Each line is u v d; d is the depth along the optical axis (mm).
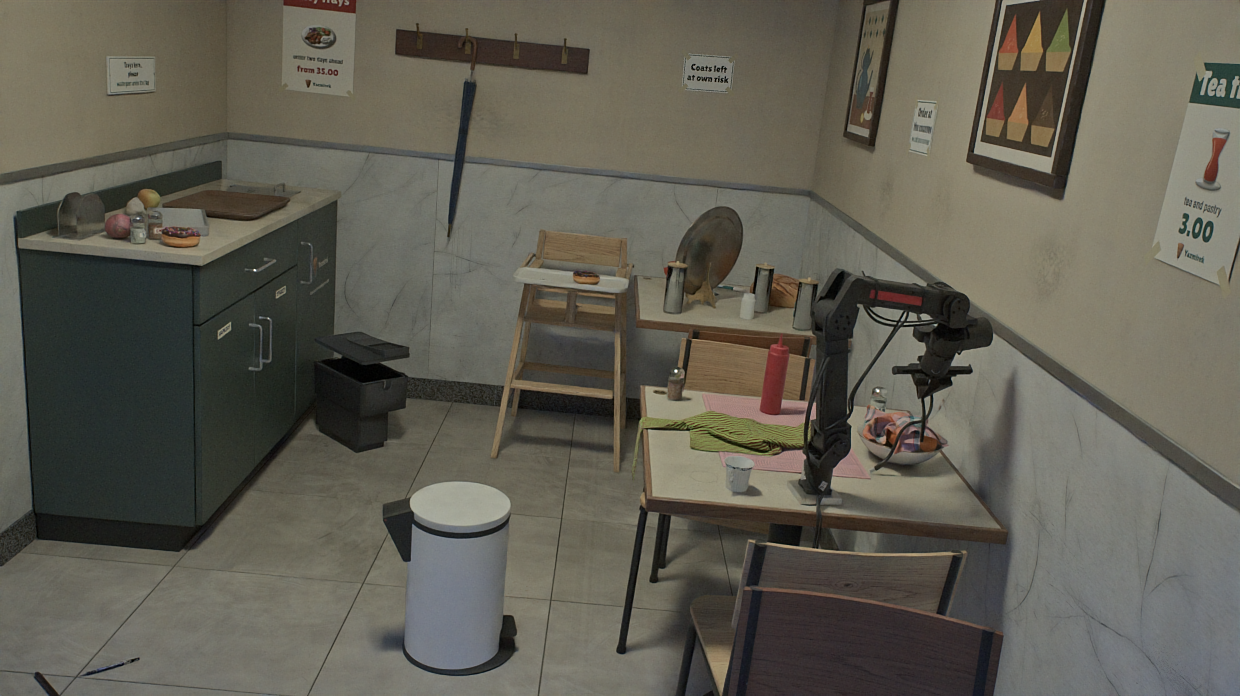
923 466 2306
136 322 2893
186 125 3892
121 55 3335
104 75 3237
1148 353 1587
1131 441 1612
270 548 3164
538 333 4534
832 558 1730
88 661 2531
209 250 2904
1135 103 1700
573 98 4263
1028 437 1988
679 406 2543
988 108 2326
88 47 3124
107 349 2915
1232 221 1401
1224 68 1454
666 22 4181
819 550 1730
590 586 3133
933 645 1554
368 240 4426
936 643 1552
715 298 3611
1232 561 1336
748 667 1587
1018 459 2024
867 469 2253
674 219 4397
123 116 3388
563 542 3397
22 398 2946
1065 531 1801
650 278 4011
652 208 4385
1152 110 1644
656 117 4283
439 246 4432
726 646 2054
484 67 4232
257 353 3414
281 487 3590
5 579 2849
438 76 4242
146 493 3033
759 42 4201
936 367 2076
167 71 3684
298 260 3773
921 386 2110
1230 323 1388
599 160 4331
